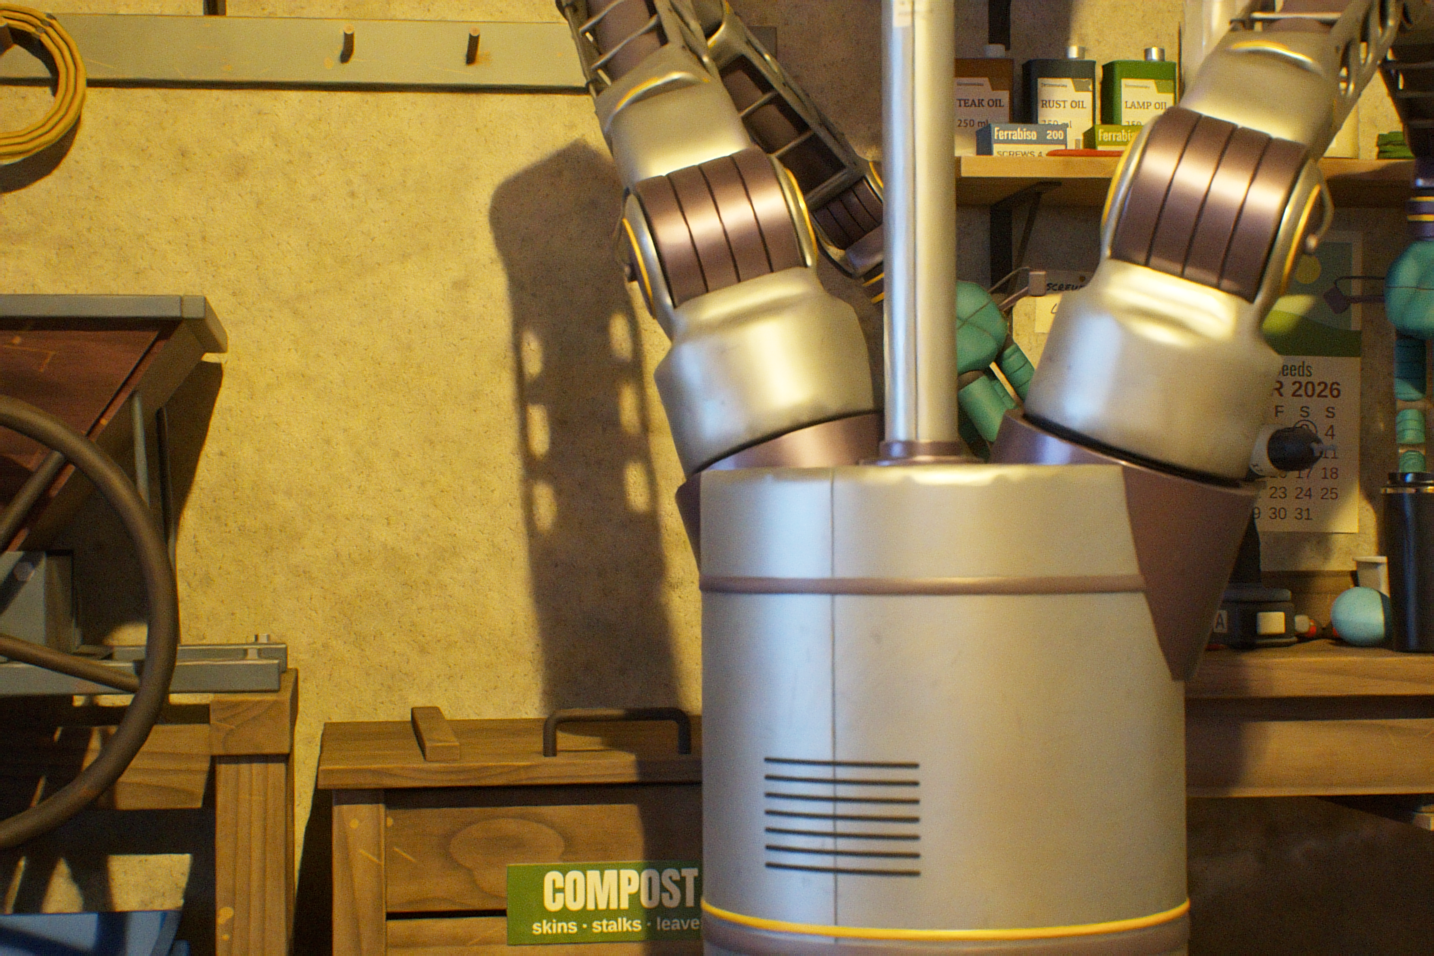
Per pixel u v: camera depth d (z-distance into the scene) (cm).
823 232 281.8
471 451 298.7
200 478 294.4
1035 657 186.1
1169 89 303.8
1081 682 187.5
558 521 299.9
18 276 292.1
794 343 205.8
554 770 240.9
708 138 216.8
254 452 295.3
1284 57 203.8
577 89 300.8
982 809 185.2
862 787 186.4
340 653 296.1
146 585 236.7
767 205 209.2
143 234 294.1
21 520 235.7
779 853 189.8
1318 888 311.5
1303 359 312.2
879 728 186.1
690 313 208.4
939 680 185.3
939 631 185.4
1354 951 311.9
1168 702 194.2
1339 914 311.8
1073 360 193.3
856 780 186.5
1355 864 312.2
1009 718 185.6
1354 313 313.2
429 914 290.4
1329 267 312.9
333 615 296.1
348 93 297.6
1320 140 202.6
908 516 185.8
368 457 297.0
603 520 300.6
